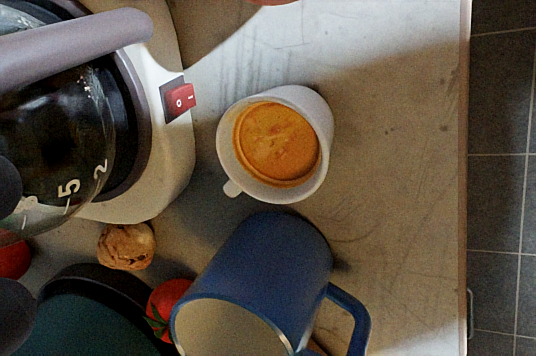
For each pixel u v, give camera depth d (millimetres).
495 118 1101
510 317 1349
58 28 169
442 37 231
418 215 283
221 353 300
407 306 320
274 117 247
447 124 250
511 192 1172
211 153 320
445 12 225
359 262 318
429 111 251
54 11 257
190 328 291
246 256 273
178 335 280
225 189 267
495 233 1241
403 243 297
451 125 250
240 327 320
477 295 1354
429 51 236
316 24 251
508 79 1052
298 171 258
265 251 278
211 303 313
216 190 335
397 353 345
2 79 147
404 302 320
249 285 252
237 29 269
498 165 1151
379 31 240
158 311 364
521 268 1262
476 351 1453
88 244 424
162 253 392
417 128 257
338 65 257
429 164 265
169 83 271
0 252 425
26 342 374
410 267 304
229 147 259
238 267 264
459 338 317
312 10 248
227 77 287
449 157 259
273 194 259
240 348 307
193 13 275
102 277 413
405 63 243
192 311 293
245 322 324
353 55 251
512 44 1017
